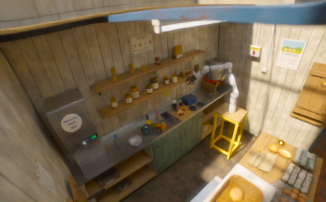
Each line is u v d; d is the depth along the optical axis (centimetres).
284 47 189.6
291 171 128.5
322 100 171.4
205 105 238.8
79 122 128.3
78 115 125.6
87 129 135.6
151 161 216.9
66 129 122.6
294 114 207.4
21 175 57.1
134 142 186.0
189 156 263.5
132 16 69.6
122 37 160.5
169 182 224.9
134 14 67.7
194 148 277.5
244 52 240.6
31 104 123.1
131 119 210.0
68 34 126.7
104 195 200.9
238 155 251.2
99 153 168.0
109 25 147.1
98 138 160.5
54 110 114.2
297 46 177.2
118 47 162.2
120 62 170.2
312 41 164.0
